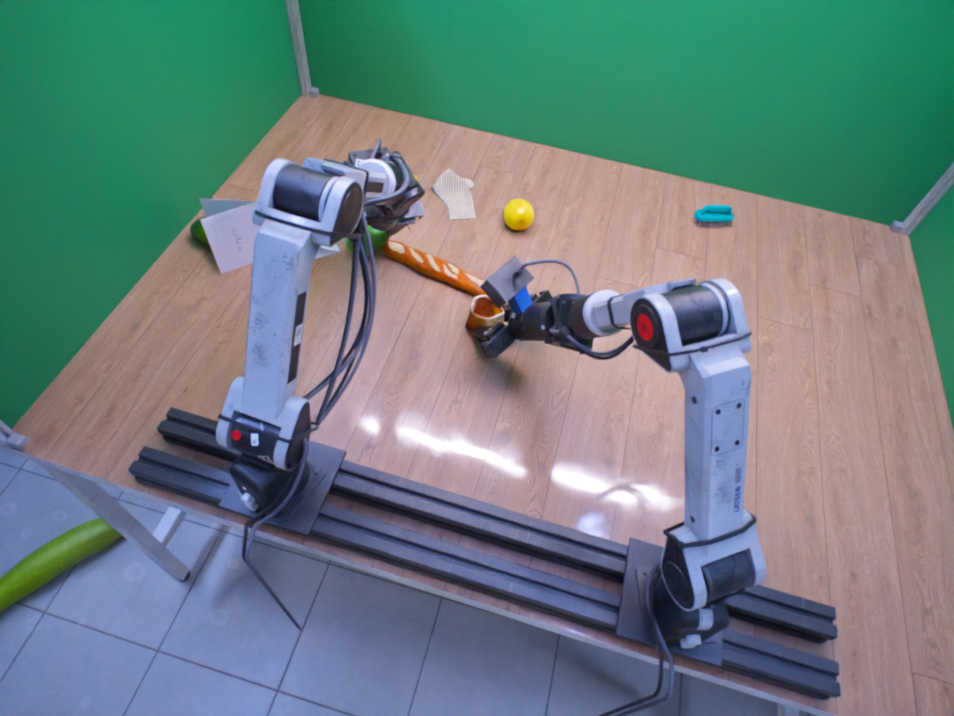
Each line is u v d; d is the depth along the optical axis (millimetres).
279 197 622
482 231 1195
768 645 730
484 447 911
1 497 1542
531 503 863
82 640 1360
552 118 1323
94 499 1040
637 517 860
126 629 1380
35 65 759
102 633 1372
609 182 1315
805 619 751
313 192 613
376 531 784
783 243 1233
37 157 798
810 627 745
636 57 1171
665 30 1117
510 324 923
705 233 1235
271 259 604
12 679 1305
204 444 843
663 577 668
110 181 934
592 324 735
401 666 1374
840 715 725
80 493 1005
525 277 893
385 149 973
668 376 1013
